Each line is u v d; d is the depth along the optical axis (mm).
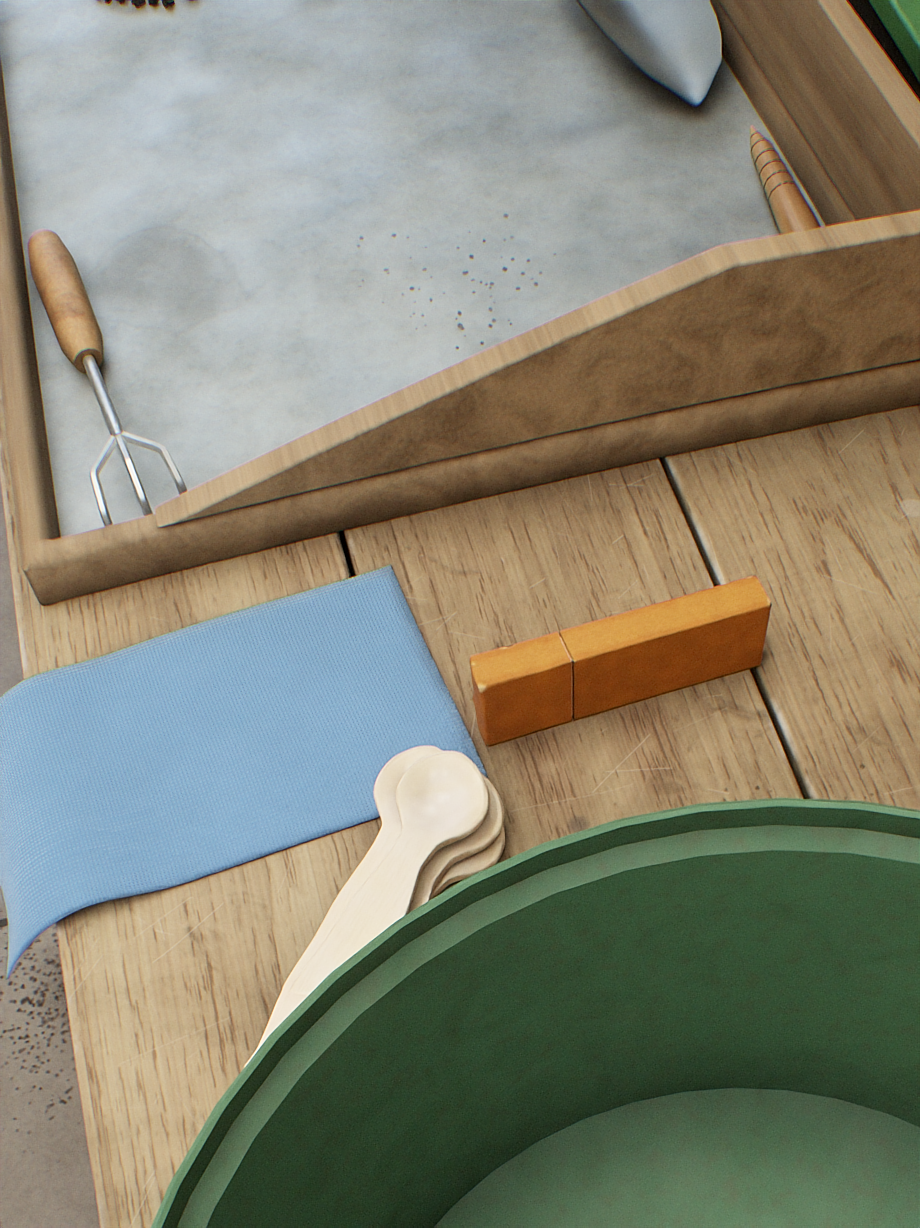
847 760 566
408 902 516
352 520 618
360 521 620
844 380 620
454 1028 416
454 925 386
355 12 788
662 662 561
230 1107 357
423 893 530
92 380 639
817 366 608
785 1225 485
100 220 714
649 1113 503
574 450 616
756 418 627
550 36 770
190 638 597
